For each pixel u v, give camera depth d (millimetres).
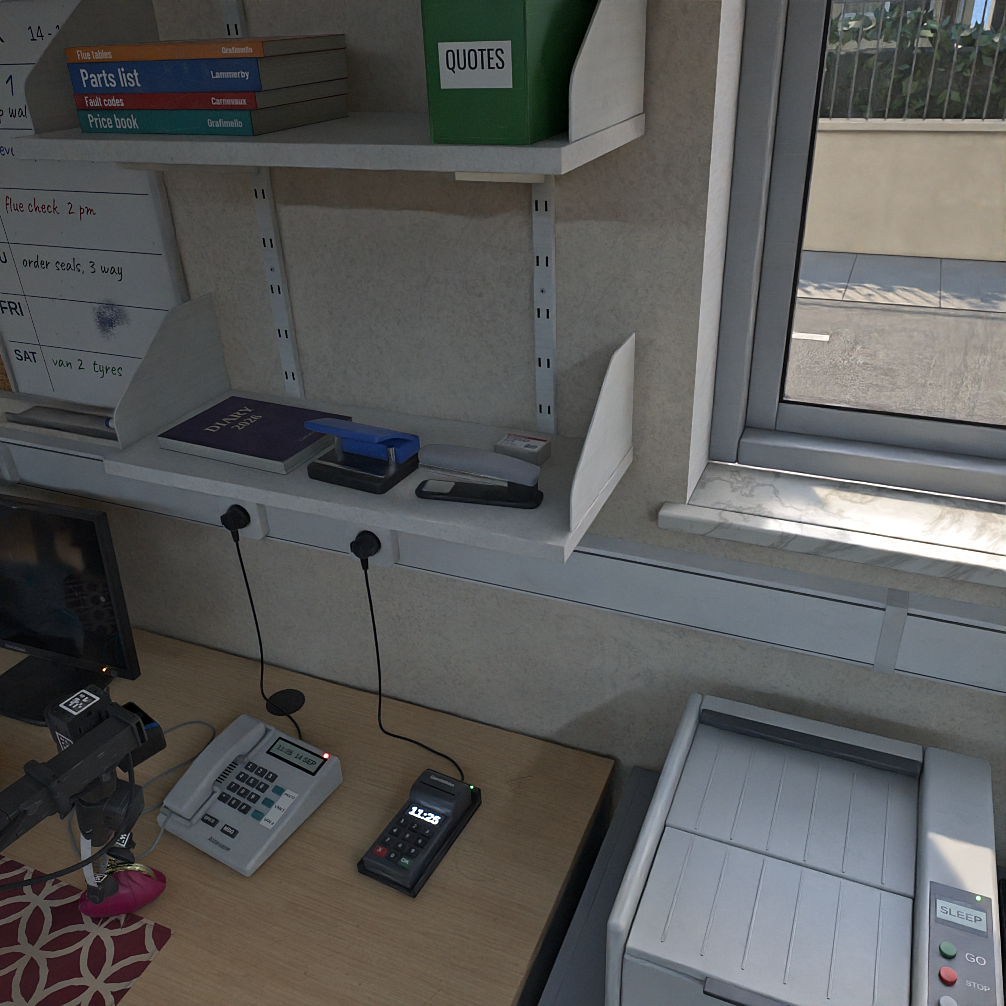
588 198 1022
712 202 995
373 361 1249
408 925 1165
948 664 1072
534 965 1158
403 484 1065
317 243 1195
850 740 1094
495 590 1358
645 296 1049
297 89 935
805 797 1052
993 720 1127
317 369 1295
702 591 1163
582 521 975
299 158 839
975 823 973
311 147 829
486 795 1352
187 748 1464
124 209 1284
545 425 1171
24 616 1479
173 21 1125
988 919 871
